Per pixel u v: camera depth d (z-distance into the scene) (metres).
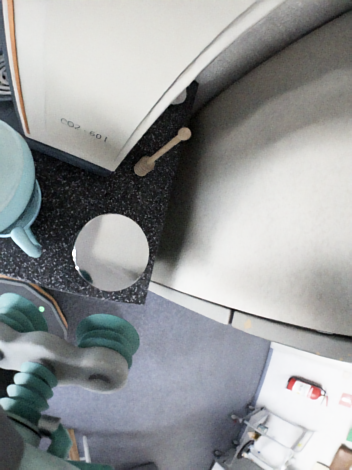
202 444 1.327
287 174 0.174
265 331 0.144
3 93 0.131
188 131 0.159
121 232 0.164
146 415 1.067
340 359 0.084
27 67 0.071
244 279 0.184
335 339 0.093
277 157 0.190
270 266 0.163
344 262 0.107
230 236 0.221
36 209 0.175
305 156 0.158
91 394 0.897
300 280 0.134
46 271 0.179
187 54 0.062
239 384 1.665
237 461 1.216
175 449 1.148
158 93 0.088
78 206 0.205
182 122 0.301
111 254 0.157
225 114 0.310
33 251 0.135
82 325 0.076
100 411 0.899
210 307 0.211
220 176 0.272
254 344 1.819
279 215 0.171
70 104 0.102
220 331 1.530
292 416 1.328
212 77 0.331
